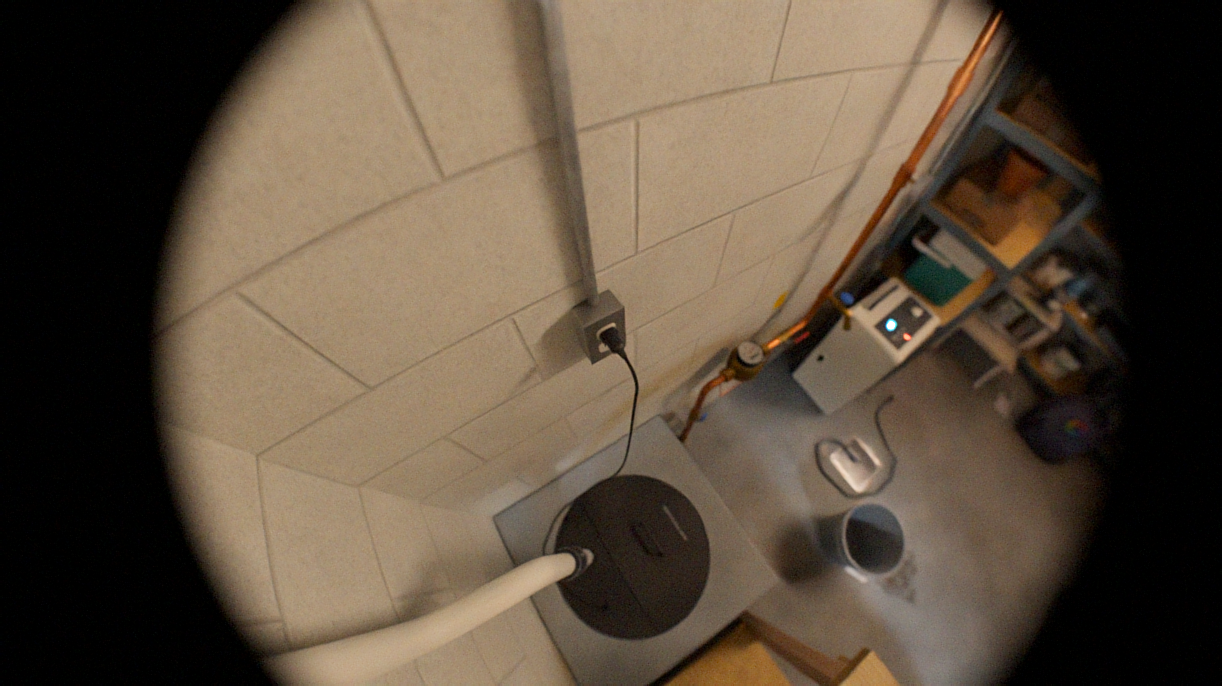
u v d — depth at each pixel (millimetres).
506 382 562
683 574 1010
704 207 513
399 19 172
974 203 1033
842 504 1454
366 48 173
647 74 301
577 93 281
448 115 236
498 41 216
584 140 322
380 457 504
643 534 1068
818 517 1428
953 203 1101
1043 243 859
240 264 211
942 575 1279
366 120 205
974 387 1743
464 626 411
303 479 404
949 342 1900
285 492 360
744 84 369
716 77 343
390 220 269
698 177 454
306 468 414
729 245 644
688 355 981
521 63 237
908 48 464
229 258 202
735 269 737
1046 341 1759
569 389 714
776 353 1760
